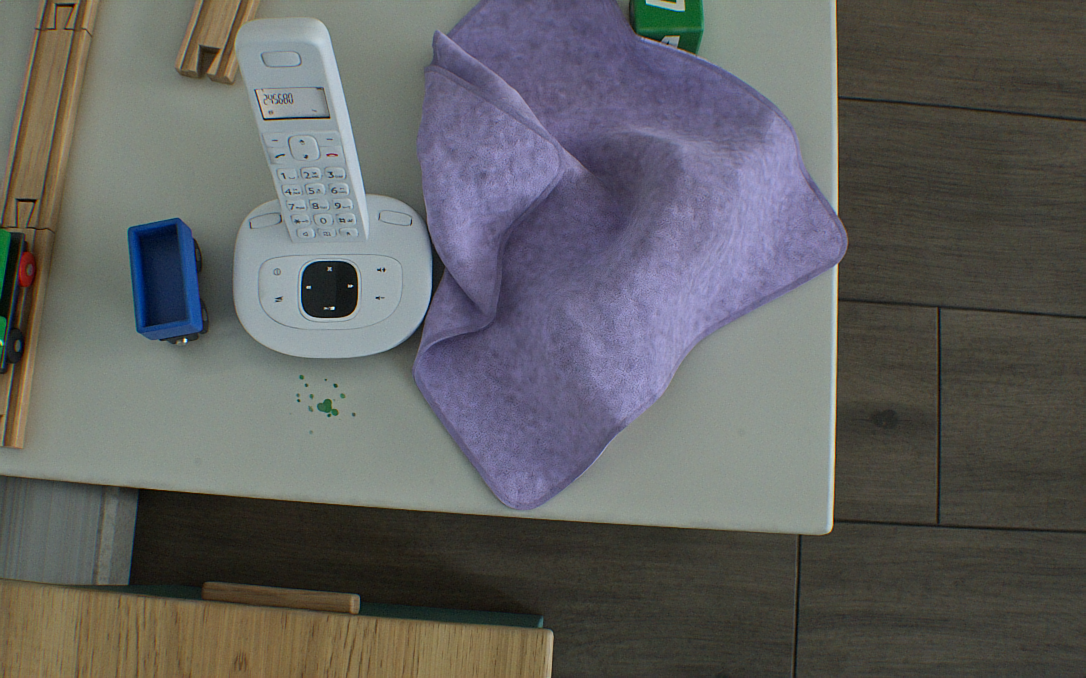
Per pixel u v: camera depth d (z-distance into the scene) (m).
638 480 0.684
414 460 0.688
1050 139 1.275
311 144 0.613
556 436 0.681
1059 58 1.296
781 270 0.707
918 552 1.183
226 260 0.715
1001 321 1.232
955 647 1.162
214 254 0.716
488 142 0.674
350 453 0.689
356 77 0.739
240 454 0.690
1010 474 1.198
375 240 0.688
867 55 1.298
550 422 0.680
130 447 0.691
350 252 0.688
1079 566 1.177
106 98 0.739
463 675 0.718
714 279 0.689
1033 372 1.220
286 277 0.688
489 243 0.697
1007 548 1.182
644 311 0.655
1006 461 1.201
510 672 0.718
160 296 0.681
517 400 0.690
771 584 1.179
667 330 0.668
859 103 1.286
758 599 1.176
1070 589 1.172
